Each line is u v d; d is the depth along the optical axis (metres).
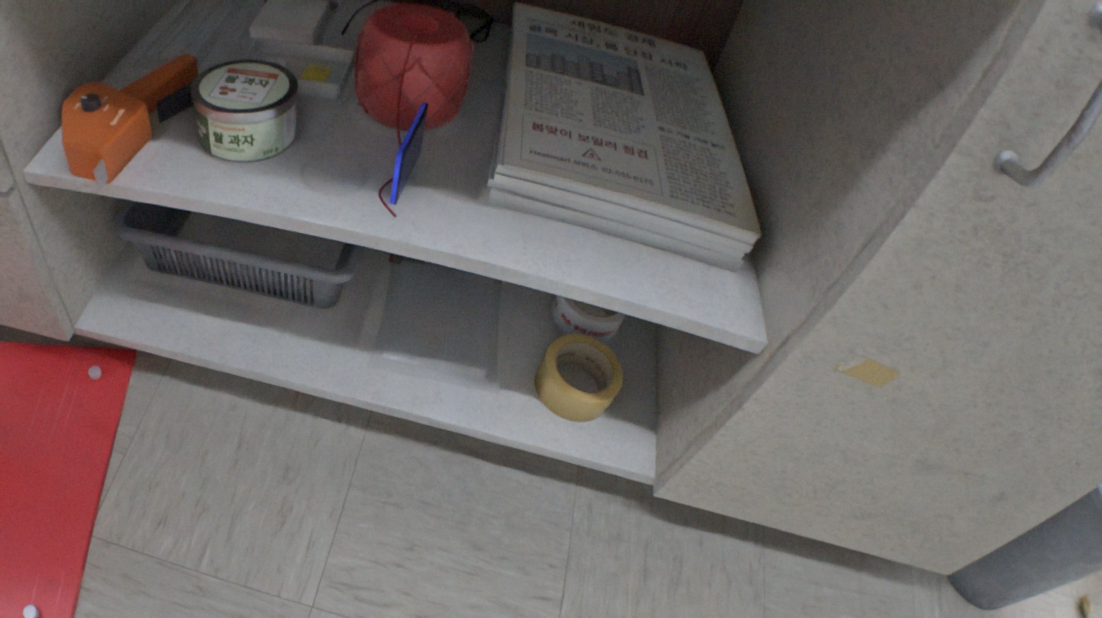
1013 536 0.557
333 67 0.768
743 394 0.584
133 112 0.655
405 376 0.845
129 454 0.904
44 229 0.759
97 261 0.910
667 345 0.821
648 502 0.849
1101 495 0.457
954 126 0.301
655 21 0.763
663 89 0.675
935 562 0.660
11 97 0.622
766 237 0.582
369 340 0.876
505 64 0.786
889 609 0.738
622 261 0.597
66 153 0.643
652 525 0.831
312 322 0.893
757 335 0.550
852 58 0.430
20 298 0.842
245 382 0.962
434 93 0.647
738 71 0.695
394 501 0.861
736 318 0.560
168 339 0.882
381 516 0.851
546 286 0.593
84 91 0.683
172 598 0.798
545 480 0.871
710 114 0.653
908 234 0.368
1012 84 0.247
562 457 0.792
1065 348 0.354
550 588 0.792
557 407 0.800
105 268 0.939
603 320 0.831
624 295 0.574
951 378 0.443
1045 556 0.566
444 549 0.825
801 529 0.711
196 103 0.631
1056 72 0.221
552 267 0.592
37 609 0.773
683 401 0.728
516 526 0.838
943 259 0.366
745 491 0.690
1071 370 0.364
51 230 0.775
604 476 0.872
